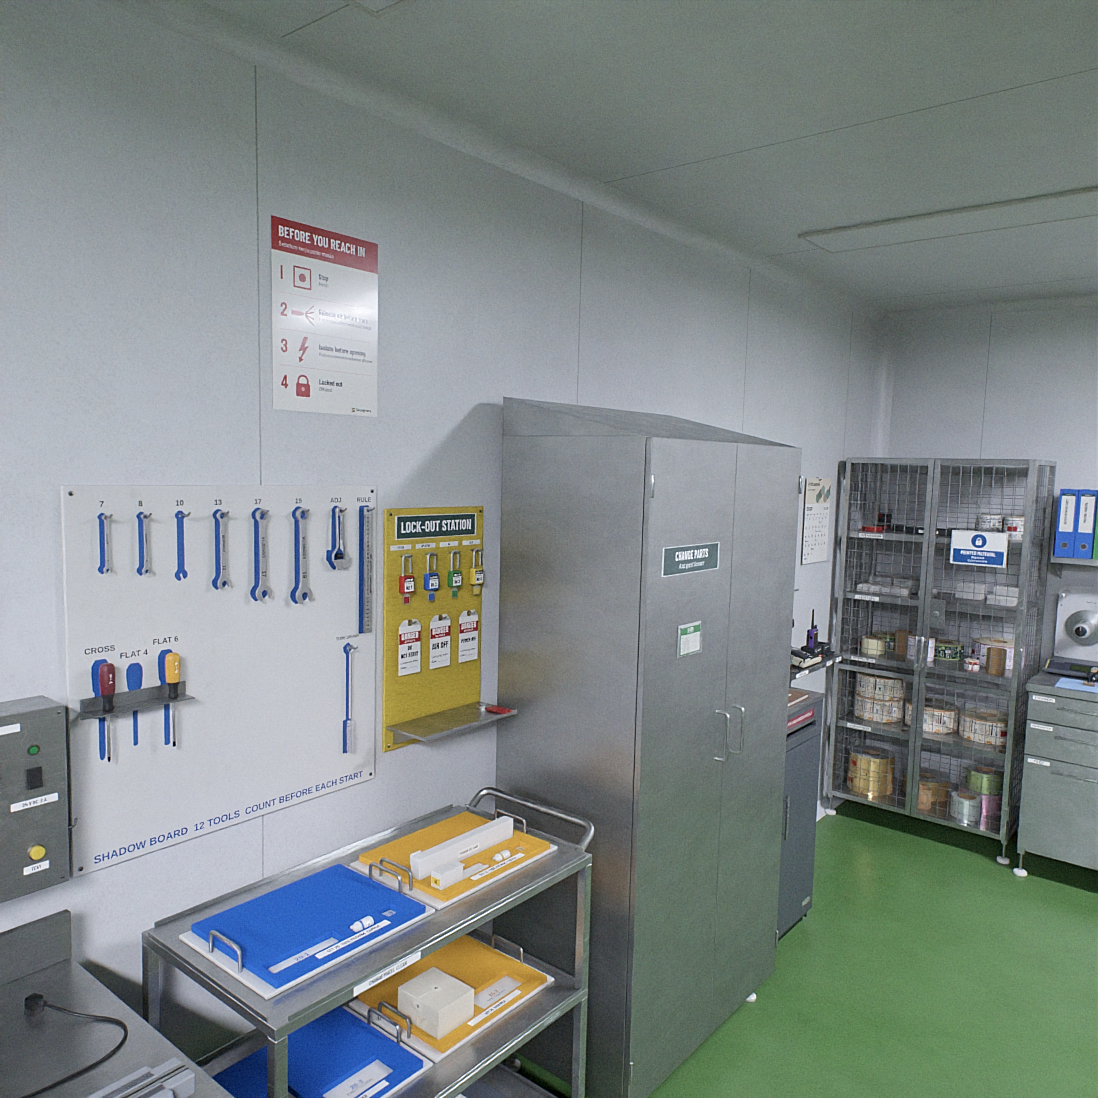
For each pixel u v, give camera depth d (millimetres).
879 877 3990
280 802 2063
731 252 3492
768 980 3164
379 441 2215
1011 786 4148
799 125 2256
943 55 1870
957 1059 2776
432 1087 1819
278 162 1935
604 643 2294
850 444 4670
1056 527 4411
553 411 2354
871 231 3182
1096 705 3807
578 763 2375
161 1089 1147
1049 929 3585
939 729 4446
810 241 3338
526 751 2493
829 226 3172
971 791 4440
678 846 2439
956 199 2836
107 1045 1417
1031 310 4422
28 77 1552
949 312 4654
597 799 2341
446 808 2387
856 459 4472
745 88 2046
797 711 3289
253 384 1931
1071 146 2369
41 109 1571
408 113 2186
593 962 2385
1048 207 2864
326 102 2016
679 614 2338
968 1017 2990
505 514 2487
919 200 2852
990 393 4562
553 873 2023
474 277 2424
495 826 2133
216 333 1855
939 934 3516
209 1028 1985
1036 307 4405
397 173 2189
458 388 2412
